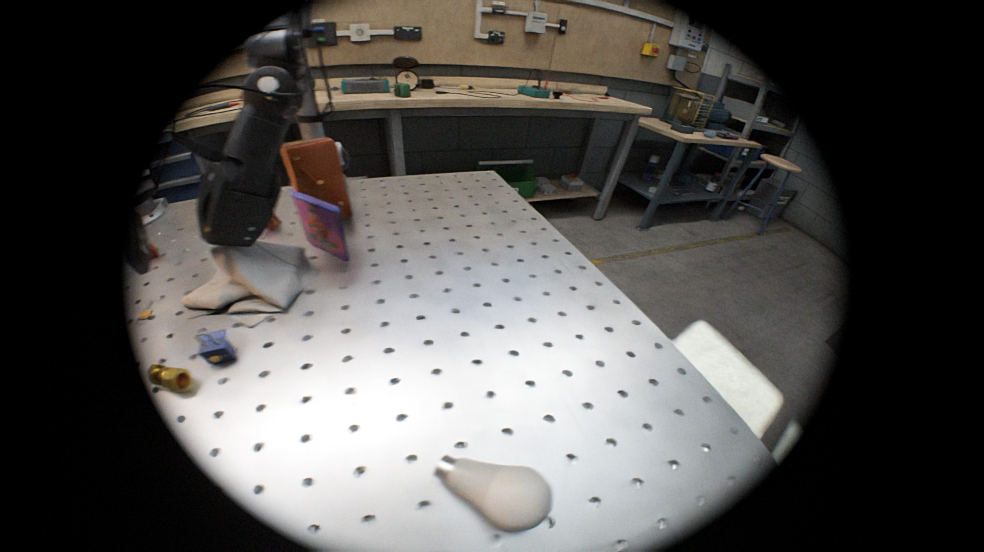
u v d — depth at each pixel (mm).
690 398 367
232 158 392
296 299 460
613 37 1598
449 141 1828
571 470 296
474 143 1886
